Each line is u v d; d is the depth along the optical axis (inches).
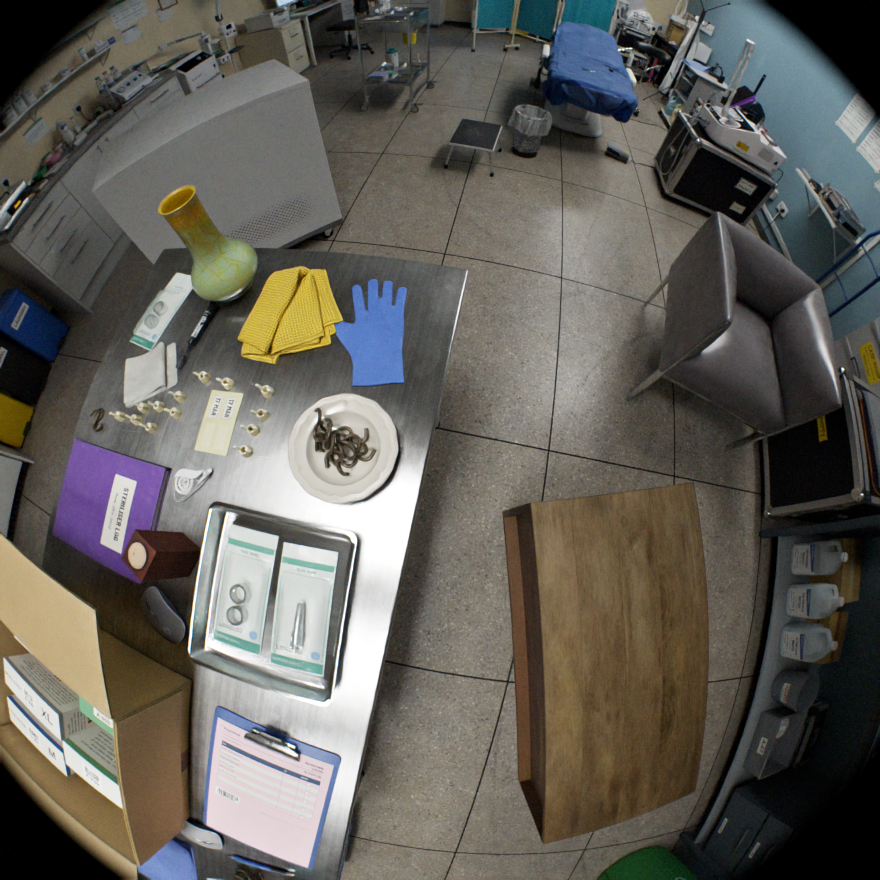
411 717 45.41
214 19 63.51
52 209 43.32
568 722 30.82
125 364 23.20
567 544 36.91
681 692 31.22
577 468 57.53
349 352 23.44
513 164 81.75
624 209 78.11
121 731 9.71
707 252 41.75
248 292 25.06
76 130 44.60
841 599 33.04
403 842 37.12
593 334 65.34
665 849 31.70
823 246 54.37
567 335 65.04
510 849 36.44
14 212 35.09
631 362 63.81
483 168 80.56
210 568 18.73
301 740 16.14
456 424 59.35
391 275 25.51
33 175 40.73
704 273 41.60
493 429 59.23
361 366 23.12
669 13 88.86
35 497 52.26
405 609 50.65
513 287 68.05
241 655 17.57
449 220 73.58
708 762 39.94
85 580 18.03
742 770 34.17
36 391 58.16
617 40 99.46
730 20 53.73
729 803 29.59
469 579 52.18
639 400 61.48
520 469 57.33
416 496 20.82
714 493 56.40
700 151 61.90
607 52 70.99
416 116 89.93
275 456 21.32
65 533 18.31
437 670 47.88
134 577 17.92
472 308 66.22
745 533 54.04
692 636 33.37
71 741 9.69
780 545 47.89
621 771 28.29
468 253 70.51
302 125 43.64
